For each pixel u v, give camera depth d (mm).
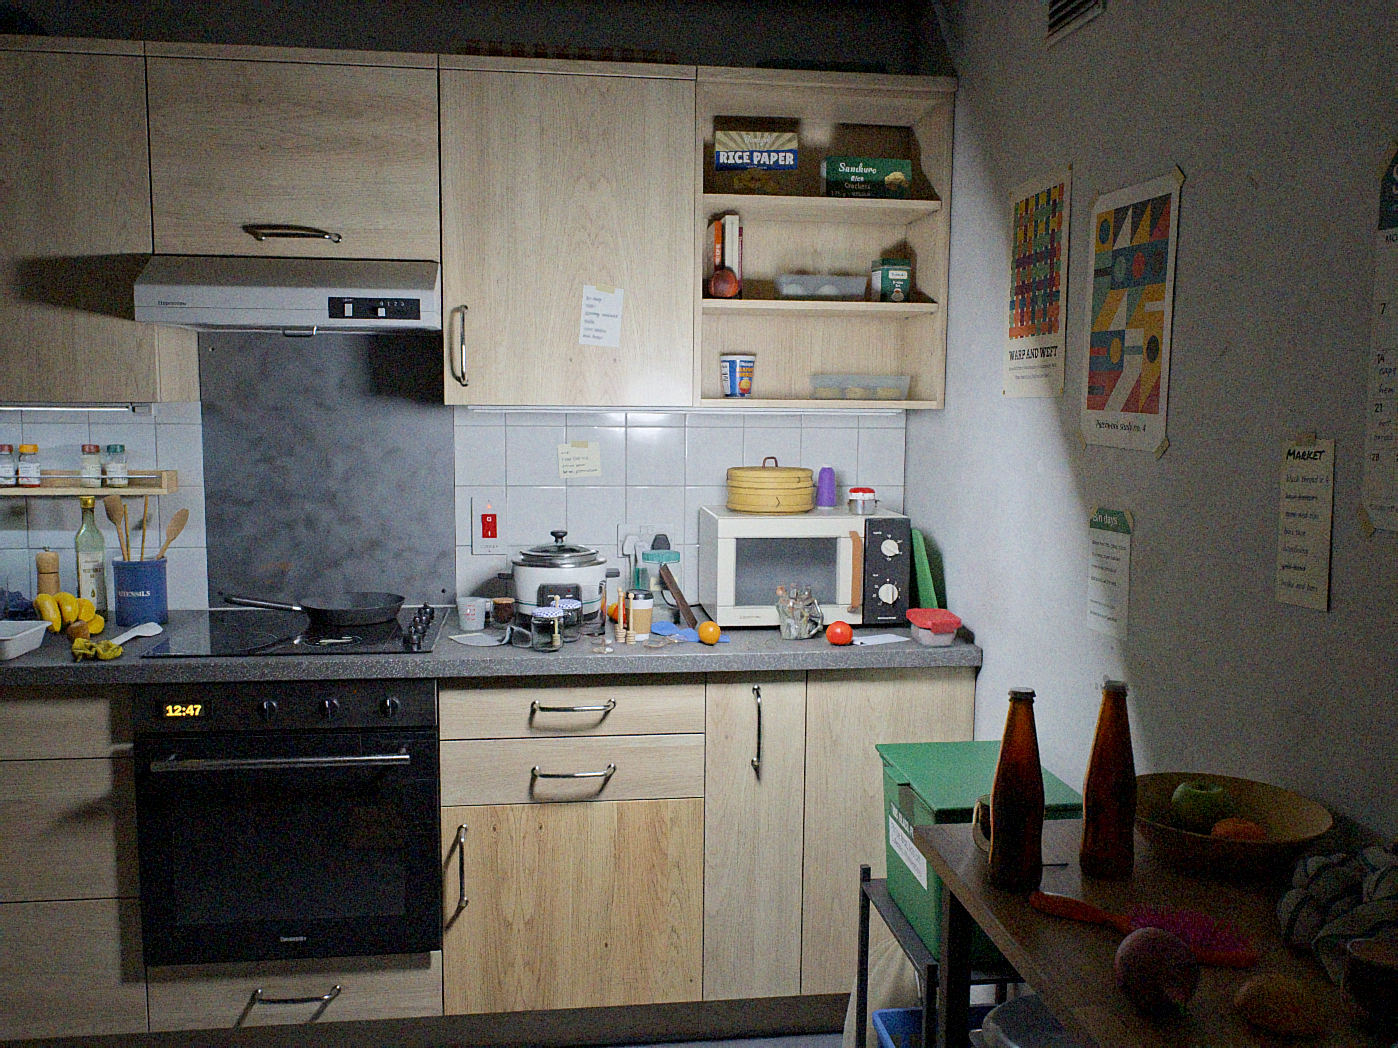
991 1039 1828
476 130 2643
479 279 2680
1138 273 1937
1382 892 1192
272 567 3007
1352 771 1434
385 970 2578
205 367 2932
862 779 2667
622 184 2696
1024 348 2392
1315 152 1495
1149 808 1554
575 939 2625
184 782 2456
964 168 2731
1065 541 2216
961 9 2744
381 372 2987
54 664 2393
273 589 3014
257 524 2991
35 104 2523
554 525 3087
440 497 3041
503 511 3057
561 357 2723
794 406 2825
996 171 2540
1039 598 2333
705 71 2687
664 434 3097
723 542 2750
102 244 2571
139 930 2501
